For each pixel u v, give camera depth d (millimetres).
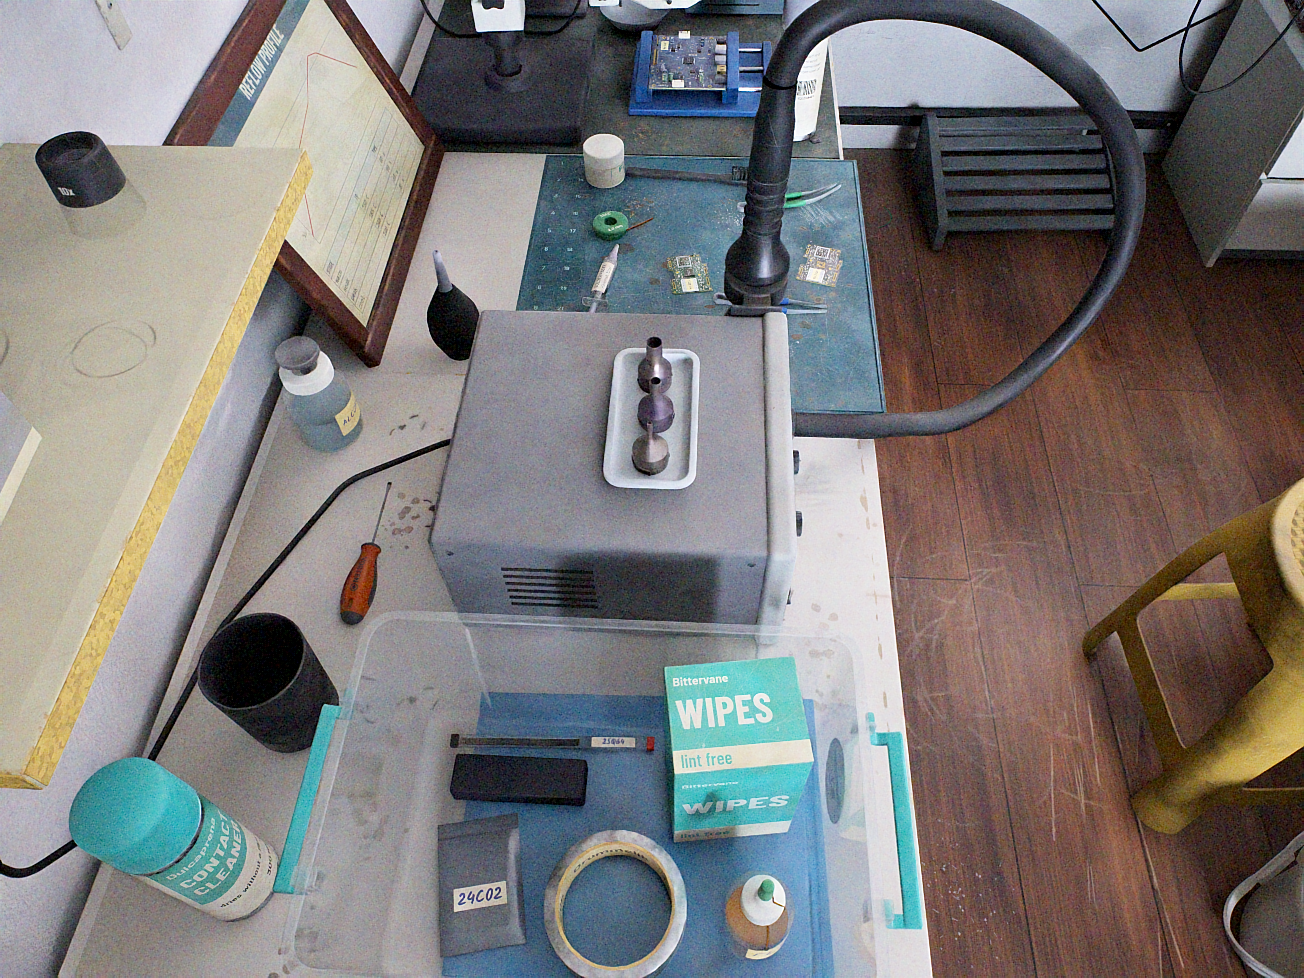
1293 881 1224
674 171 1147
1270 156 1902
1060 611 1628
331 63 1006
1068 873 1376
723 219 1102
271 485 890
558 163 1172
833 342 981
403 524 860
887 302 2086
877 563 826
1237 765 1225
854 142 2411
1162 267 2136
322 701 717
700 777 561
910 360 1982
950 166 2188
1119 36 2148
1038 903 1352
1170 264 2141
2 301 506
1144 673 1400
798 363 965
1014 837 1407
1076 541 1711
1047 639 1597
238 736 744
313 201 933
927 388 1935
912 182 2335
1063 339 907
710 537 671
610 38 1345
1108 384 1932
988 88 2270
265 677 754
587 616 757
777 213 753
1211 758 1253
